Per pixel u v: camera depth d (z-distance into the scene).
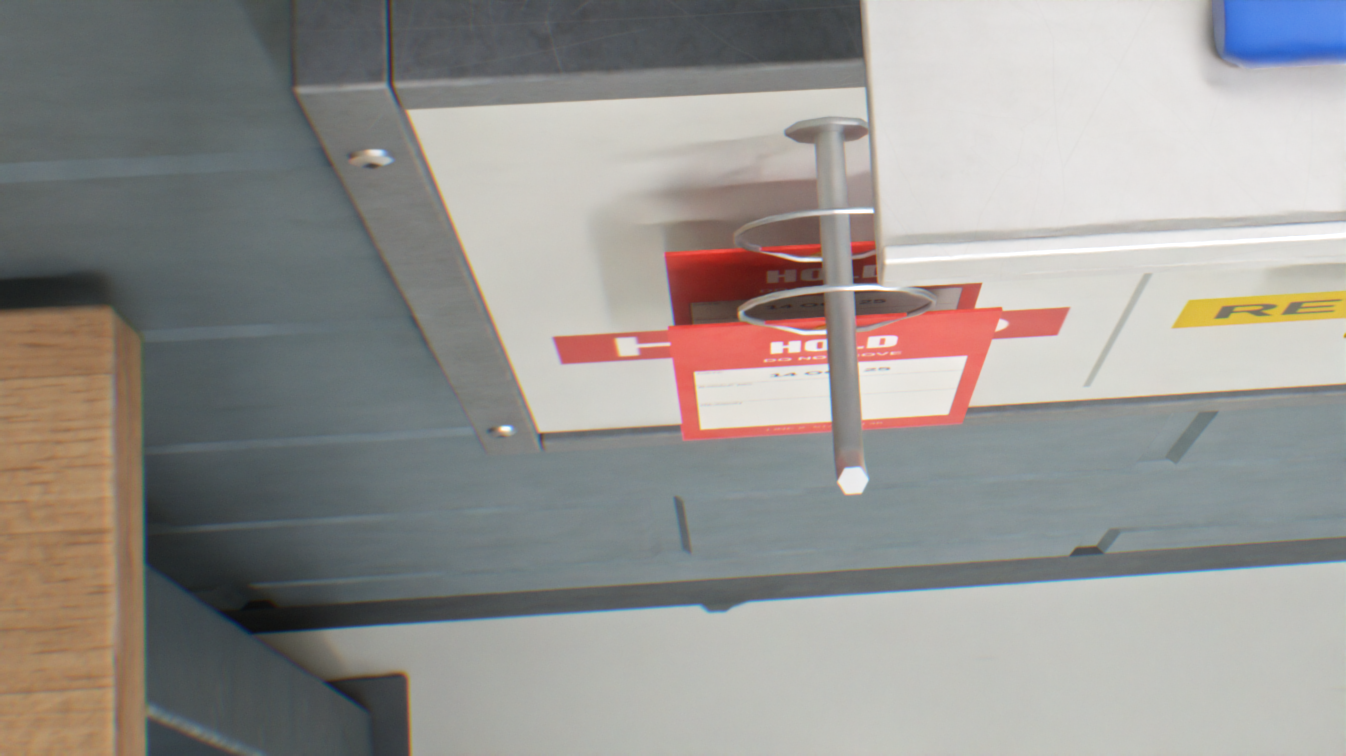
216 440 1.127
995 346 0.932
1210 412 1.248
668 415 1.002
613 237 0.758
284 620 1.658
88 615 0.829
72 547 0.833
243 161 0.769
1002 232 0.488
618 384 0.943
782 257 0.698
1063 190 0.491
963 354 0.741
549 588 1.615
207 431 1.108
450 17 0.611
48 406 0.841
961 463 1.314
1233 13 0.485
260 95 0.708
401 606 1.638
